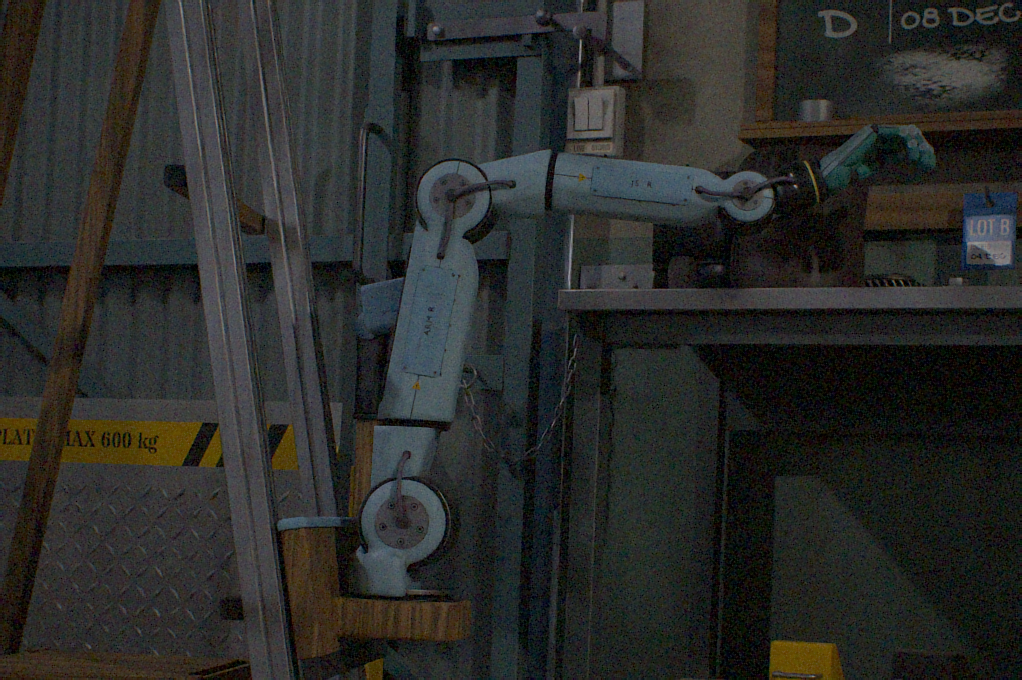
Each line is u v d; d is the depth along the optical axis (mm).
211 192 2435
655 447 3418
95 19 3885
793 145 2754
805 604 3295
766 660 3317
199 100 2442
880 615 3243
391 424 2539
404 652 3541
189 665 2665
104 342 3837
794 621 3301
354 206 3632
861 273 2769
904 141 2522
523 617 3416
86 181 3873
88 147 3876
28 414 3457
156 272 3810
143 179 3819
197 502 3303
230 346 2430
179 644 3300
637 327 2812
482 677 3483
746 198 2505
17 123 2496
